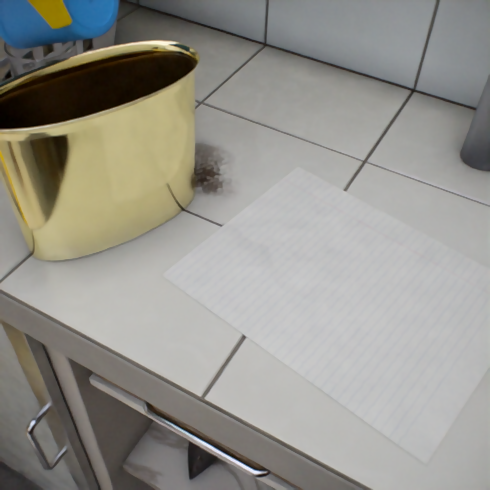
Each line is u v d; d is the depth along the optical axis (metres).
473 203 0.640
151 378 0.493
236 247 0.583
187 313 0.527
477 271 0.572
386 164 0.681
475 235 0.607
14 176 0.483
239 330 0.516
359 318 0.529
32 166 0.475
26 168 0.476
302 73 0.809
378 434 0.455
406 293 0.551
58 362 0.674
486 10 0.679
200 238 0.591
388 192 0.648
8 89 0.489
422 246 0.593
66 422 0.773
